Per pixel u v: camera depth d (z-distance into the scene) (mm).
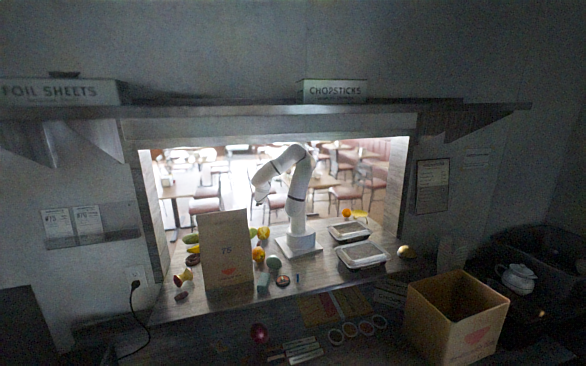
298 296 918
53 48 719
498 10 1088
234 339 957
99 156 828
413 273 1321
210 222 923
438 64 1083
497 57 1158
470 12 1054
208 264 903
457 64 1109
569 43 1255
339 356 885
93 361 749
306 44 906
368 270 1037
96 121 691
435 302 1002
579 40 1268
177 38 795
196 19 793
